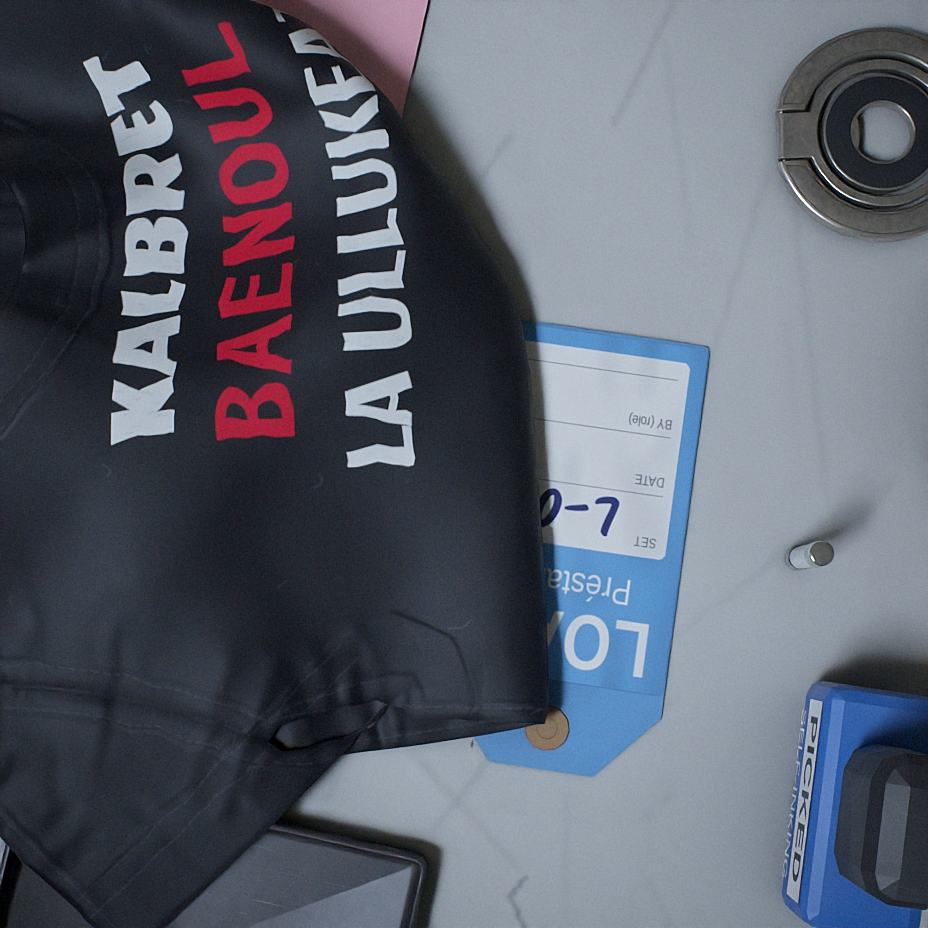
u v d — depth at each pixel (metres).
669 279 0.432
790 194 0.434
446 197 0.417
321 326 0.408
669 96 0.437
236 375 0.408
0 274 0.425
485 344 0.415
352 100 0.413
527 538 0.414
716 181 0.434
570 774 0.419
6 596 0.411
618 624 0.422
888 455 0.427
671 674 0.421
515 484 0.414
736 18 0.439
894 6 0.439
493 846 0.417
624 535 0.424
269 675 0.409
